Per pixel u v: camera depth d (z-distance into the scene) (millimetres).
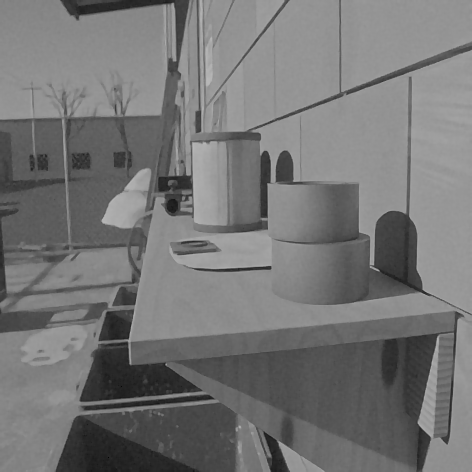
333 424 461
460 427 413
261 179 1246
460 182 404
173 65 6718
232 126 1716
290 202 450
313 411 455
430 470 464
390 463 480
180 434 1295
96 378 1636
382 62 542
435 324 411
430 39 441
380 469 478
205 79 2665
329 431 461
